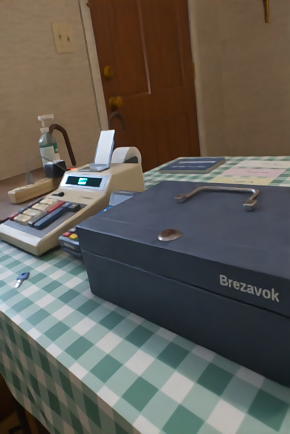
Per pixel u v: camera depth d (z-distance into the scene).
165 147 2.132
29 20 1.356
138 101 1.898
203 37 2.335
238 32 2.389
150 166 2.041
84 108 1.610
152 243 0.319
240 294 0.257
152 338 0.335
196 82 2.306
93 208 0.652
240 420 0.237
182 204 0.411
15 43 1.321
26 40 1.354
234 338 0.277
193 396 0.263
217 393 0.261
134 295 0.364
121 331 0.354
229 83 2.559
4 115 1.316
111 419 0.275
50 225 0.613
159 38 1.988
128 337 0.343
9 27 1.297
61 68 1.491
